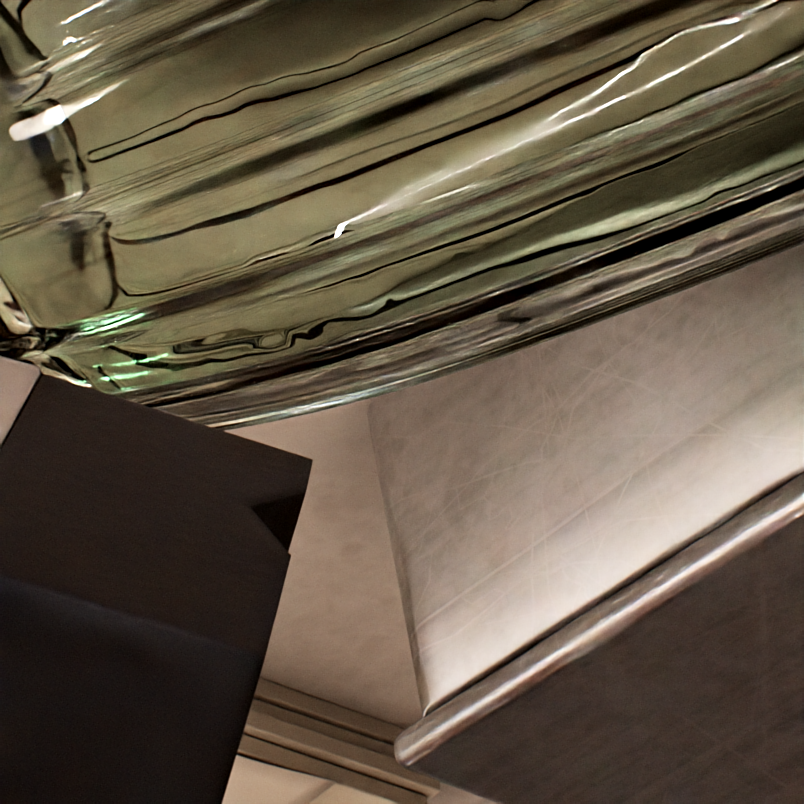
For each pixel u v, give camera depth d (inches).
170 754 2.47
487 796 11.83
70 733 2.47
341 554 14.28
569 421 11.65
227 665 2.44
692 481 10.89
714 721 11.59
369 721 15.75
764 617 10.91
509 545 11.61
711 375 11.08
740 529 10.45
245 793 15.02
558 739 11.49
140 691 2.45
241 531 2.69
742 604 10.79
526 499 11.65
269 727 14.90
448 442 12.26
